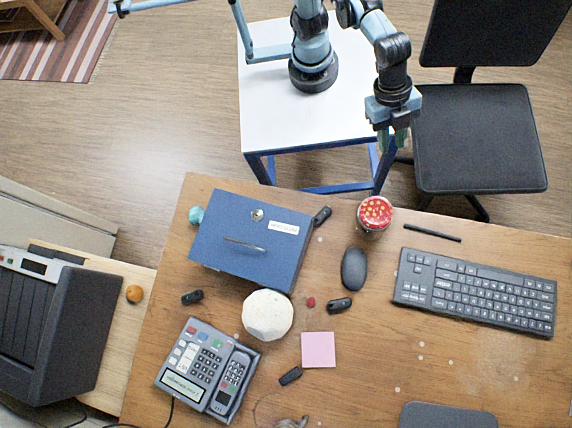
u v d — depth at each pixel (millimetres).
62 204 1330
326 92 1049
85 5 2247
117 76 2030
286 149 1039
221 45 1986
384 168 1242
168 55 2018
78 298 840
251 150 1030
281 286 745
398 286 784
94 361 935
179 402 793
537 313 725
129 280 1033
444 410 708
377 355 768
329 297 813
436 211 1587
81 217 1449
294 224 776
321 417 748
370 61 1059
